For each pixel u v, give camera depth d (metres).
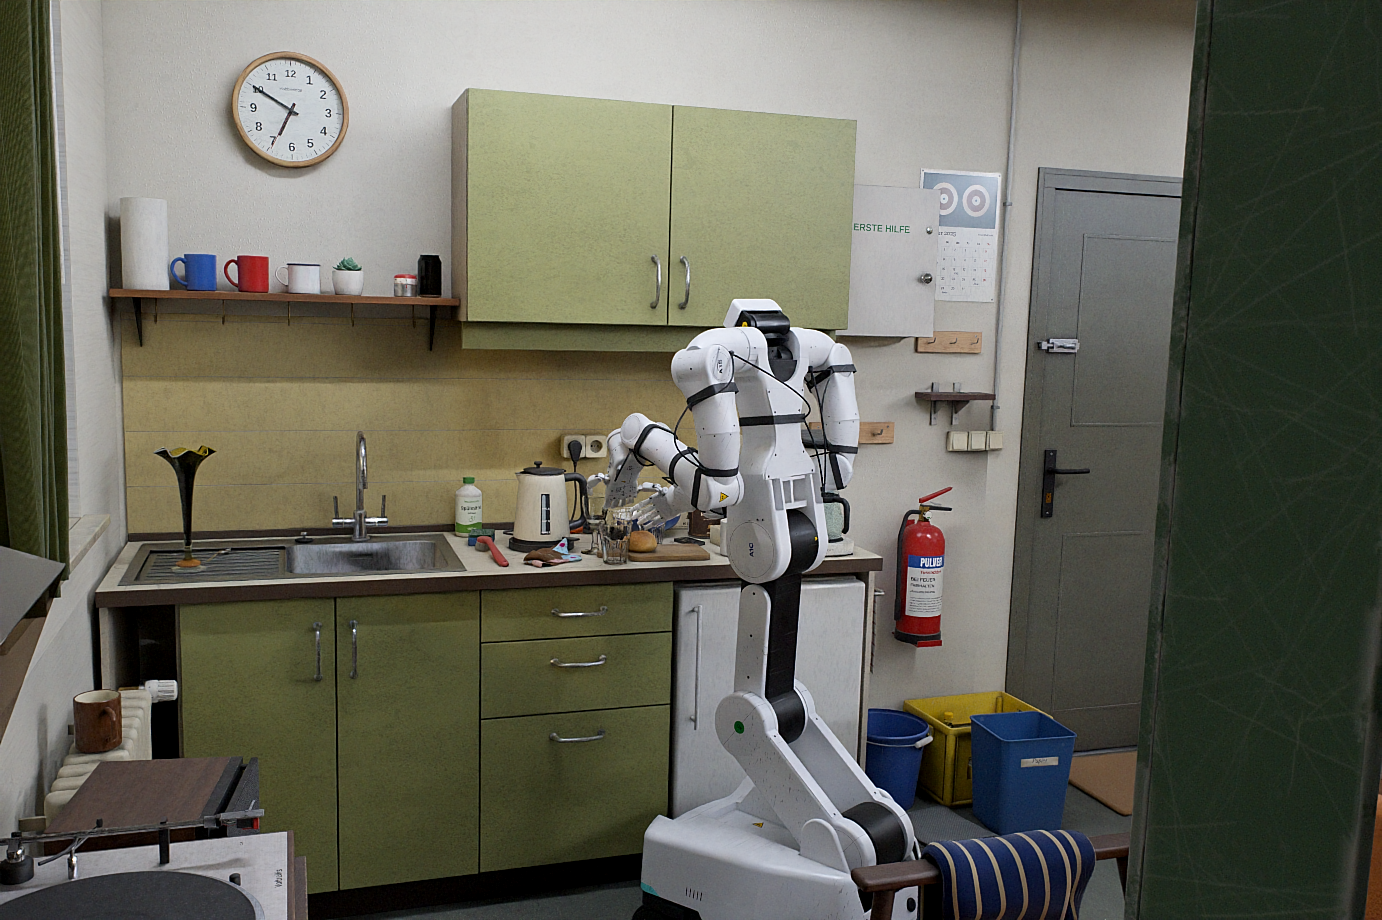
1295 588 0.134
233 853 1.392
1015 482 4.136
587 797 3.172
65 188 2.562
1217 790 0.146
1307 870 0.133
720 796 3.293
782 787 2.698
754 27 3.628
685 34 3.564
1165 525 0.154
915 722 3.936
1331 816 0.130
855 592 3.340
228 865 1.362
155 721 3.355
